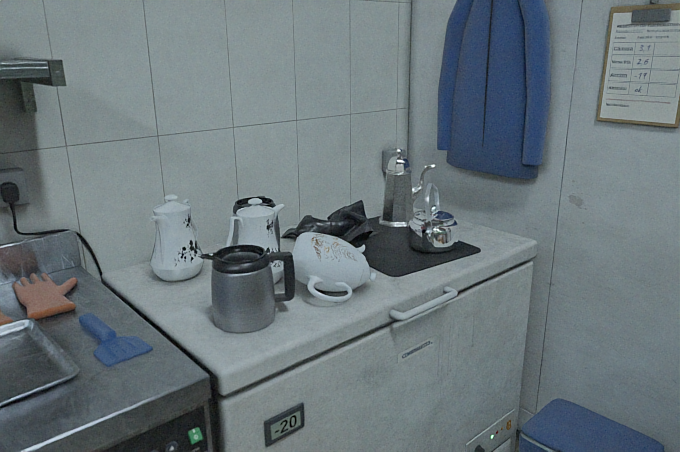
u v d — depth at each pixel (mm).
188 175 1718
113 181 1572
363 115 2141
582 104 1753
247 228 1363
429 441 1583
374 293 1370
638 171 1668
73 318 1231
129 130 1569
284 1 1803
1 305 1296
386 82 2182
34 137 1416
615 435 1770
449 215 1626
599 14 1659
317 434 1263
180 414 1008
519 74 1795
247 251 1239
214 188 1788
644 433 1823
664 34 1532
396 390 1425
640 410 1817
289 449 1214
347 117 2090
